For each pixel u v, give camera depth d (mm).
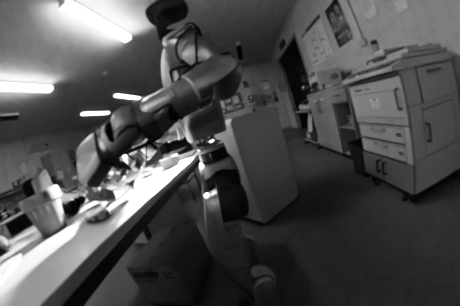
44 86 2407
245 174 1496
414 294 533
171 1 496
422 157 962
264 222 1578
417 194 1006
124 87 4650
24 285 178
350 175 1880
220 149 595
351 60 2262
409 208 1041
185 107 302
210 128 548
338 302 694
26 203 363
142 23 2349
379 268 761
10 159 3412
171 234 1239
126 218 396
